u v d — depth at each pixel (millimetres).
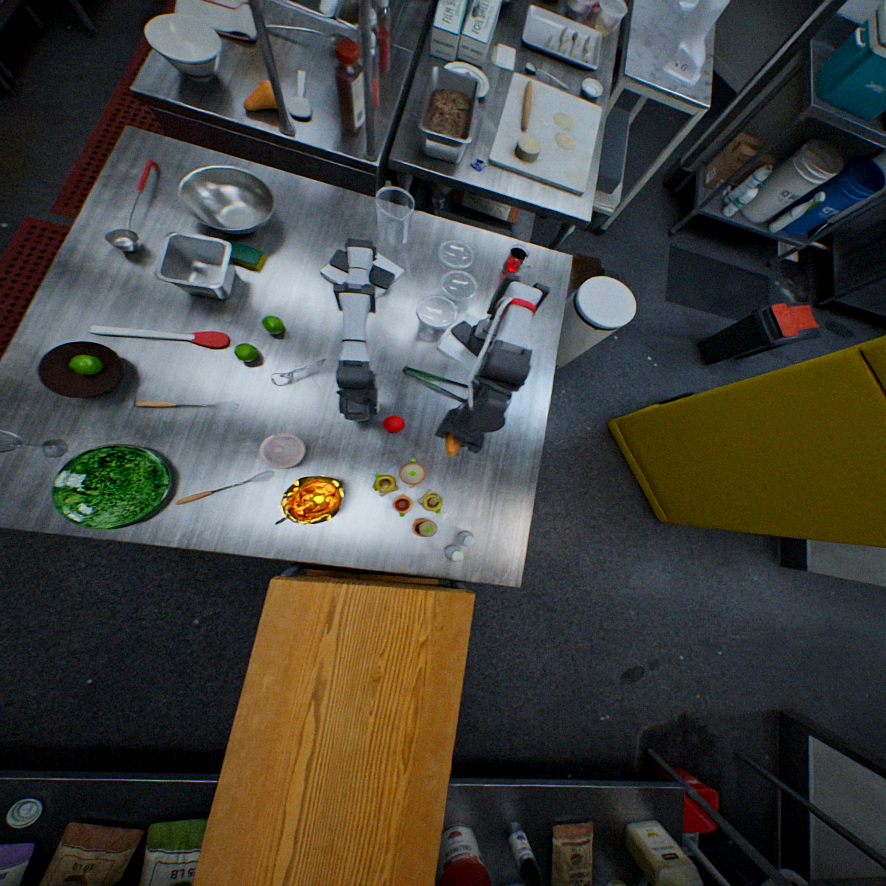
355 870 723
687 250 2546
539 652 1838
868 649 2256
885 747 2155
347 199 1123
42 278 1665
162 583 1561
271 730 737
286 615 779
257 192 1029
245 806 706
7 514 810
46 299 902
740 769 1946
